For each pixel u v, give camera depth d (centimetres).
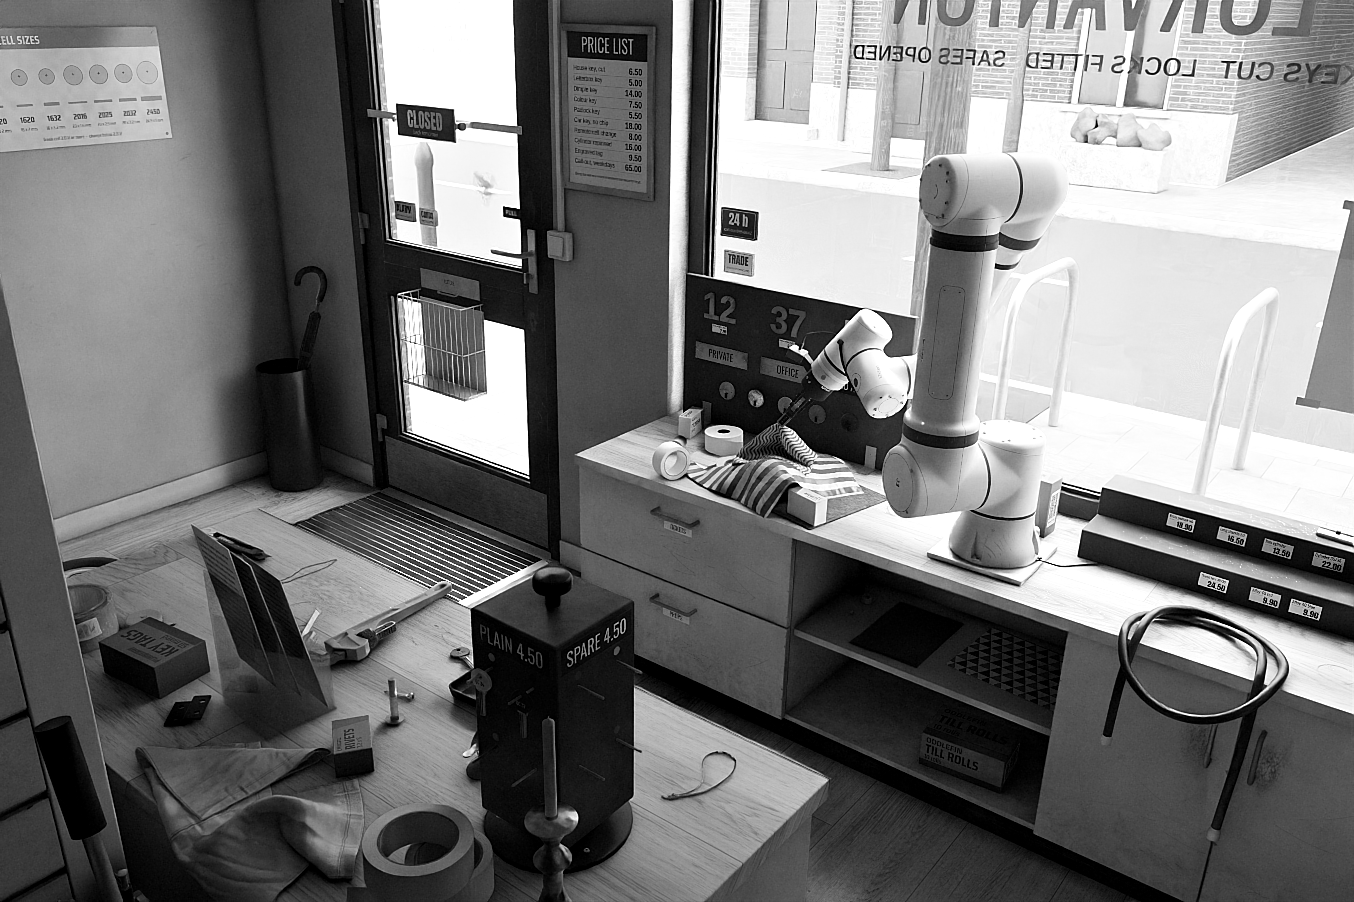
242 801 130.1
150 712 146.1
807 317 295.8
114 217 377.7
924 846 257.0
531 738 116.3
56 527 387.0
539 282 351.5
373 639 159.9
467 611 171.5
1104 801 235.0
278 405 418.8
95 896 122.7
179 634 154.6
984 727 268.1
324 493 431.8
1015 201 212.8
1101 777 233.8
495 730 120.0
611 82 309.0
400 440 421.7
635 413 340.5
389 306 403.4
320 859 119.7
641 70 301.6
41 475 106.9
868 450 295.7
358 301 410.8
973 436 230.1
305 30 384.7
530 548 391.1
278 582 137.2
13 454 104.3
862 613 285.8
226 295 417.4
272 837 124.5
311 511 416.6
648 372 332.4
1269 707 207.9
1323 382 231.7
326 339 430.5
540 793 118.2
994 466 235.6
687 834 126.6
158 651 150.5
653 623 305.1
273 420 421.4
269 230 424.9
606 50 306.9
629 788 127.0
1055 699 251.4
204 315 412.3
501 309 366.0
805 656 287.8
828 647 273.3
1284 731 207.5
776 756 140.0
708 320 316.6
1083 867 248.8
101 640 152.8
